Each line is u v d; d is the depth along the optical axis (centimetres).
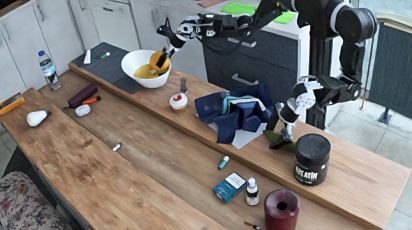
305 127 114.5
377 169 96.6
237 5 180.4
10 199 156.4
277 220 82.8
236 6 179.8
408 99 202.7
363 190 92.0
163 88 141.6
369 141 215.8
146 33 236.0
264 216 94.9
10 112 144.9
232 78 196.0
